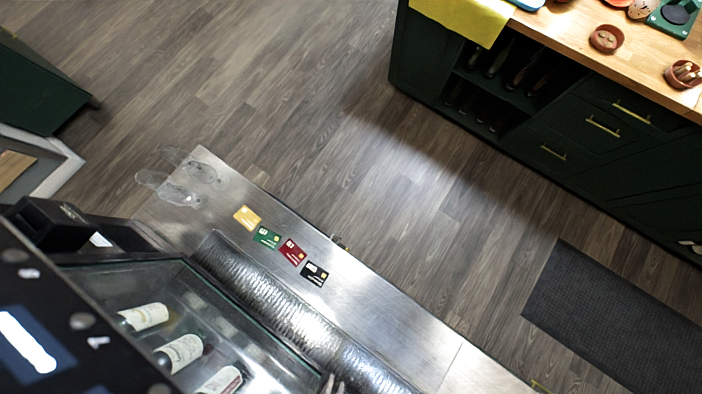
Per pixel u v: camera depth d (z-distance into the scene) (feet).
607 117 3.850
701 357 5.100
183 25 7.234
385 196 5.976
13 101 5.236
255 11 7.351
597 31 3.318
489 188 6.017
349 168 6.151
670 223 4.833
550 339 5.217
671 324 5.251
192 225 2.824
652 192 4.478
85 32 7.182
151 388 0.937
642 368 5.055
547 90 4.755
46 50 7.033
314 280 2.674
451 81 6.222
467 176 6.092
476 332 5.253
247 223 2.825
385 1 7.430
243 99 6.632
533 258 5.617
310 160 6.205
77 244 1.767
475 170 6.129
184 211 2.864
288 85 6.733
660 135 3.612
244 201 2.890
